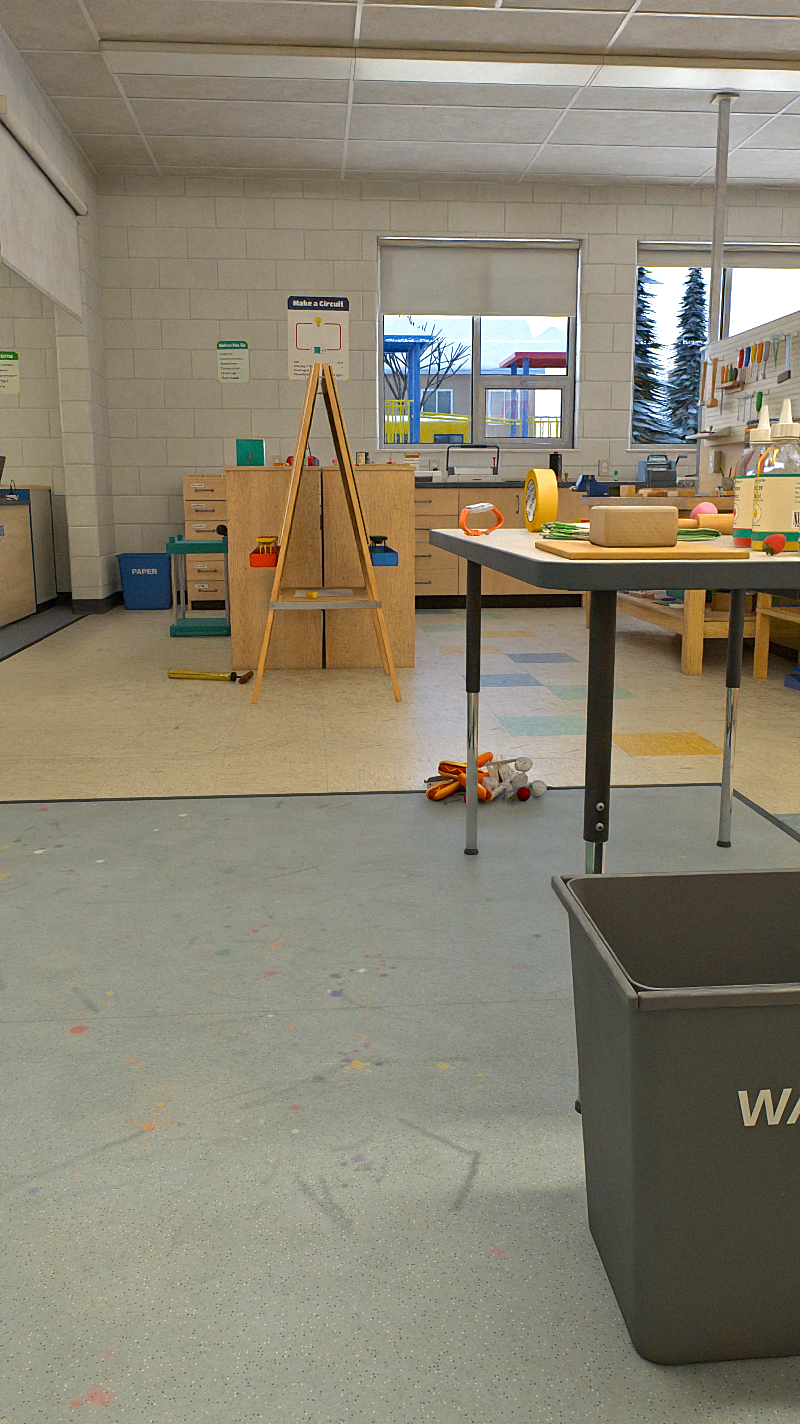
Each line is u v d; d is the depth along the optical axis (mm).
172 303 7383
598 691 1247
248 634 4786
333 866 2260
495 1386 939
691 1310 943
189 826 2538
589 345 7662
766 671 4539
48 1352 978
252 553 4096
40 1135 1311
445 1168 1244
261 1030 1567
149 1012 1623
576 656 5196
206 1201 1187
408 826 2532
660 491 5943
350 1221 1153
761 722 3674
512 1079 1433
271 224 7339
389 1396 929
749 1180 911
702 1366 960
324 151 6715
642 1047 877
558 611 7218
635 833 2473
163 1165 1251
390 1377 949
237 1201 1187
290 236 7363
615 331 7658
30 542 6915
